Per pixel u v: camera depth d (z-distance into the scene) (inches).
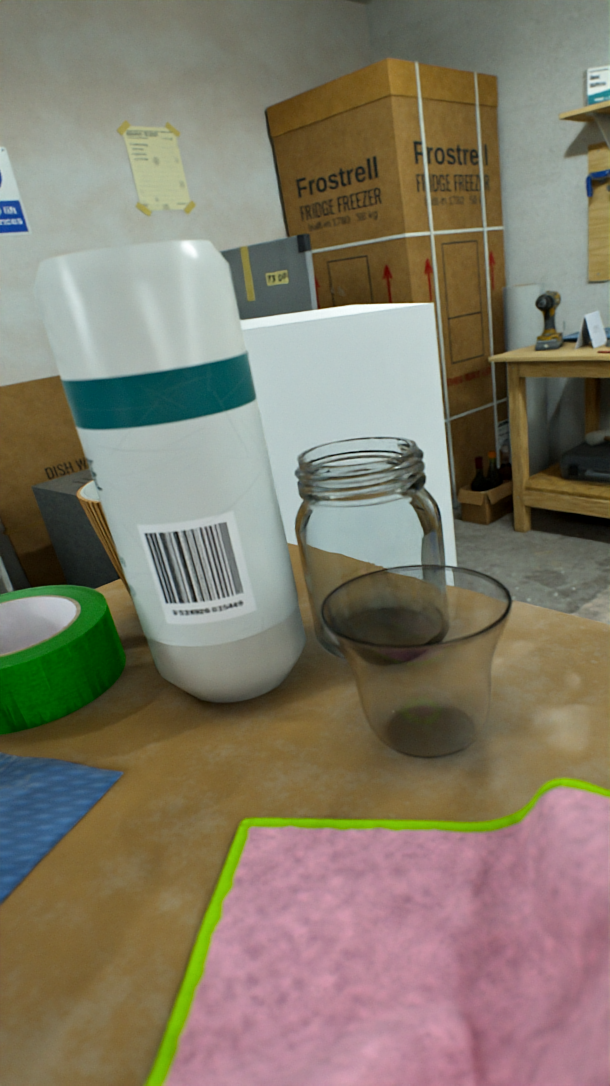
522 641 15.30
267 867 10.06
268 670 13.89
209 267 11.08
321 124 97.29
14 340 86.66
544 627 15.75
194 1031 7.87
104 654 15.46
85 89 85.74
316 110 96.69
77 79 84.83
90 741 13.75
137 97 90.38
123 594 20.65
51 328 11.24
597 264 103.75
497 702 13.30
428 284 100.69
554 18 94.10
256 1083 6.94
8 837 11.39
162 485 11.80
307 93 96.51
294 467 51.11
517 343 109.72
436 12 104.78
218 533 12.36
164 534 12.23
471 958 8.31
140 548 12.54
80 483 76.88
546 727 12.40
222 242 103.89
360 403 50.56
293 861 10.11
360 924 8.96
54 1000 8.54
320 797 11.44
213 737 13.38
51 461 90.62
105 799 12.05
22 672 13.94
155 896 9.91
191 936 9.20
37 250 86.16
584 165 99.64
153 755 13.07
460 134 98.47
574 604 81.01
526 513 102.81
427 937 8.65
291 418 49.60
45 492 76.86
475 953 8.36
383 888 9.46
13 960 9.16
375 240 99.26
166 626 13.26
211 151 99.36
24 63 80.43
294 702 14.17
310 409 49.72
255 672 13.76
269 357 47.50
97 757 13.22
